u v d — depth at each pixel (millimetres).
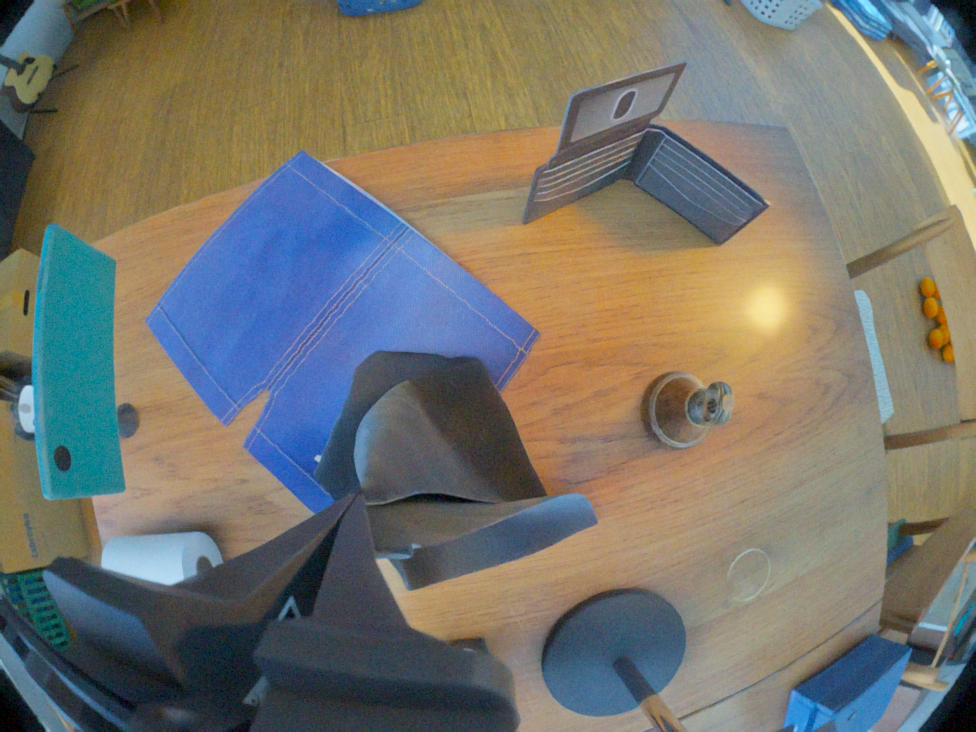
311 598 88
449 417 349
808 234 402
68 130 1237
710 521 351
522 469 348
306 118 1232
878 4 1425
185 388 355
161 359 358
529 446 358
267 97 1246
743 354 377
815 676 315
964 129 1412
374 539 124
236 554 333
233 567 74
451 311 370
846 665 298
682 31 1365
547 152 402
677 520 351
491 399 352
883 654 266
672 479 357
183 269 369
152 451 344
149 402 351
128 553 273
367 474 143
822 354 380
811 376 376
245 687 59
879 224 1268
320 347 362
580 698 309
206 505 339
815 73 1394
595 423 362
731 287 387
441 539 142
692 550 347
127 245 375
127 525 330
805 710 276
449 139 401
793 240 399
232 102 1243
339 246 377
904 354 1183
